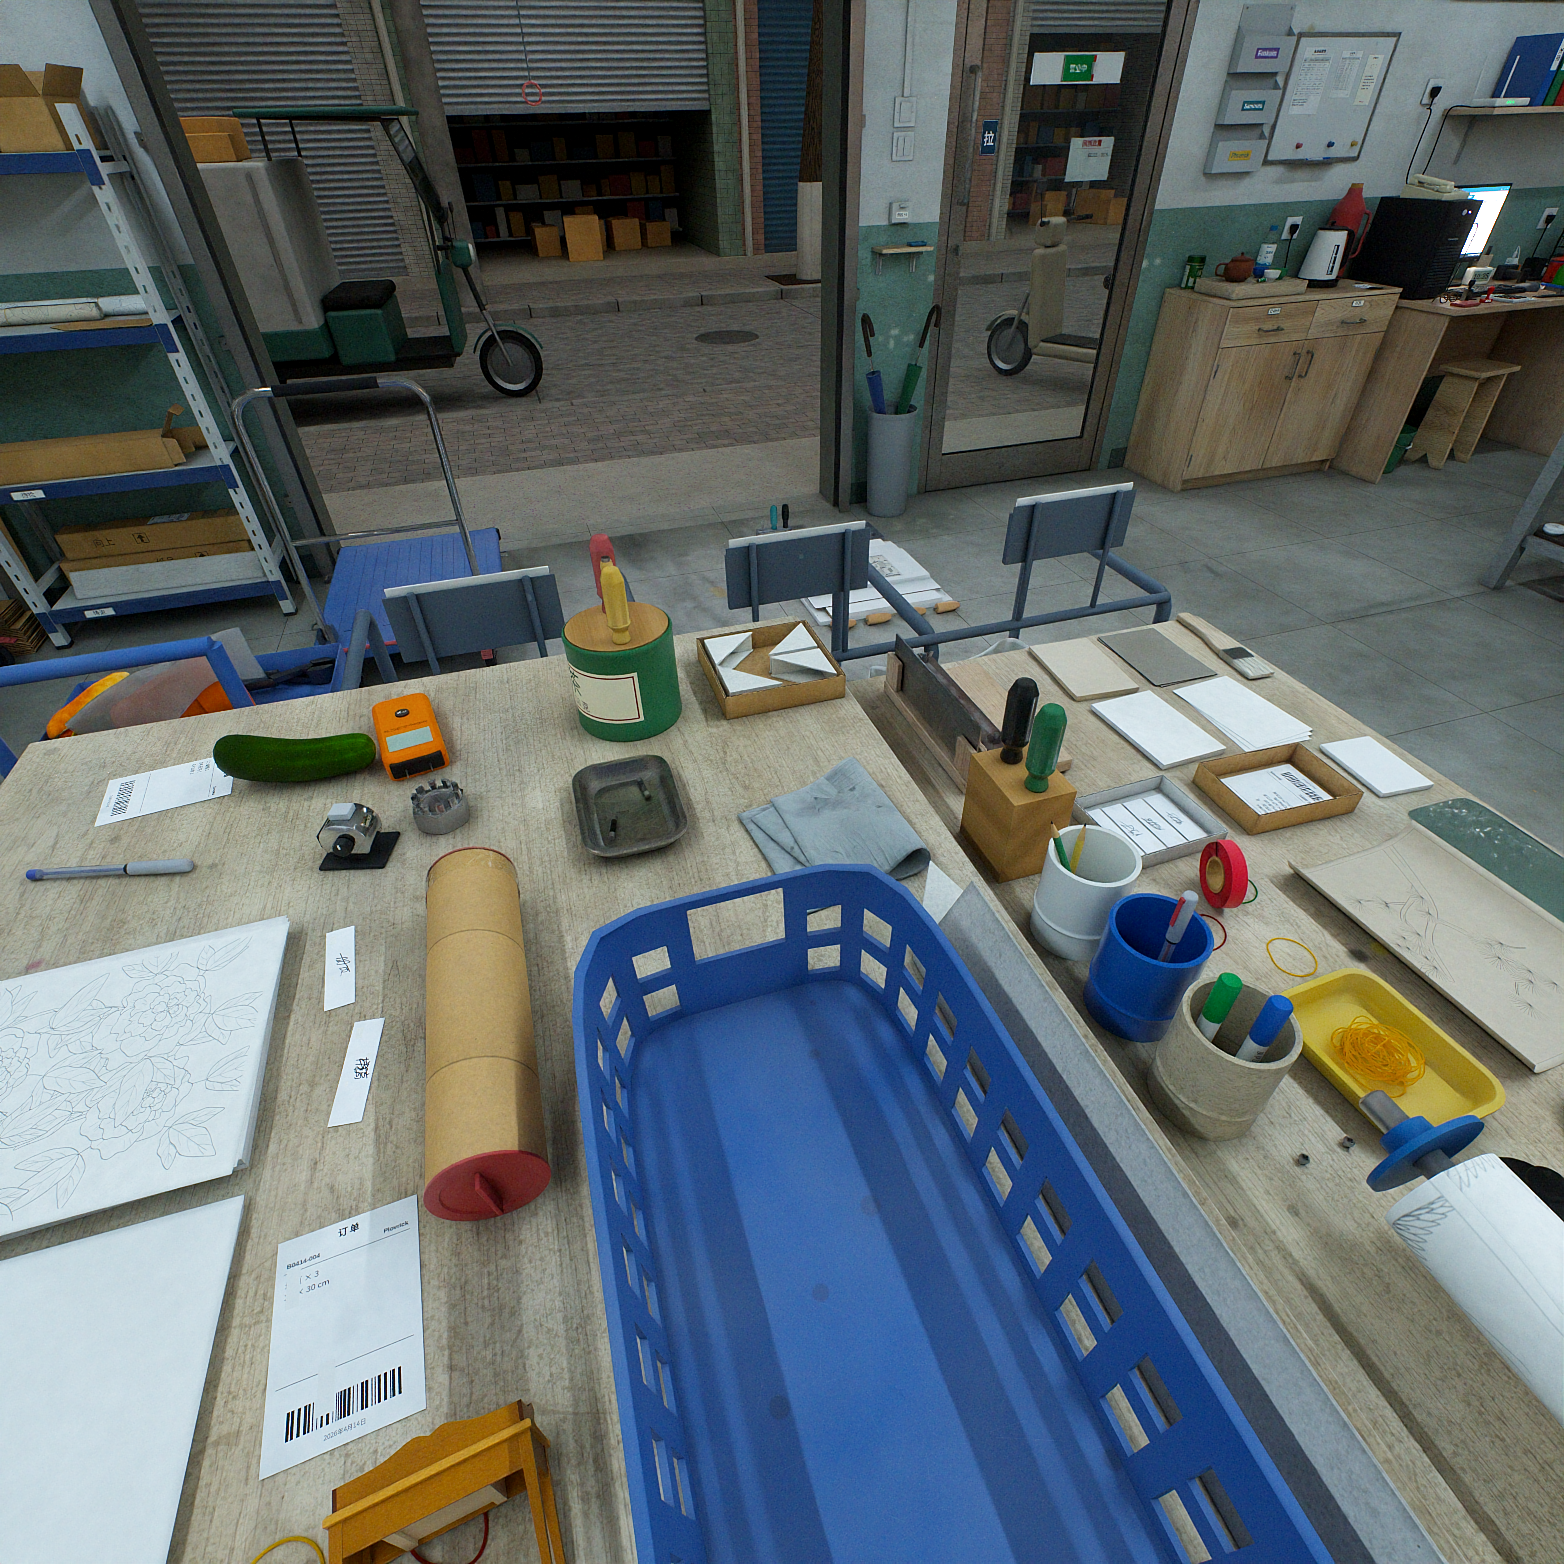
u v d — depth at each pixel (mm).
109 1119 543
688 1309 461
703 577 3303
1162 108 3282
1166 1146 531
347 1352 450
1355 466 4037
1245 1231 603
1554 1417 476
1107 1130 480
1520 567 3223
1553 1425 511
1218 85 3292
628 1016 579
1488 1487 488
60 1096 557
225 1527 395
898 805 801
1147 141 3339
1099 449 4138
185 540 3037
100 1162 520
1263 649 2773
